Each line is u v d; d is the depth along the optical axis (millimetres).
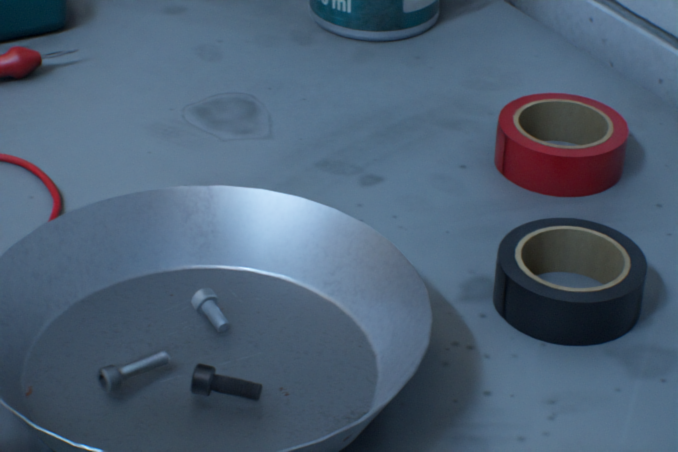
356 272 538
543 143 622
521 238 564
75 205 610
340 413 492
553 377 526
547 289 537
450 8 774
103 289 545
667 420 508
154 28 746
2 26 721
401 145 656
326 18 742
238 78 704
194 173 633
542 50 737
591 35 766
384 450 492
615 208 619
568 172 619
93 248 545
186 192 557
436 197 622
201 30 745
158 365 503
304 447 442
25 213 604
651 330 550
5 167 633
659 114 687
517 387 521
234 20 755
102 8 764
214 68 712
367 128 668
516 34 751
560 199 623
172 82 699
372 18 731
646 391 520
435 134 665
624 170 644
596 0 760
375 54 728
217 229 558
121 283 549
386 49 733
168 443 477
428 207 615
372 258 534
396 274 523
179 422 486
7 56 691
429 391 518
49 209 607
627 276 545
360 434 499
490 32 752
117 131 660
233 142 655
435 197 622
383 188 627
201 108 679
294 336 525
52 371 505
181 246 557
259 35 742
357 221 541
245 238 557
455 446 495
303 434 483
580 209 617
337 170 638
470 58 727
